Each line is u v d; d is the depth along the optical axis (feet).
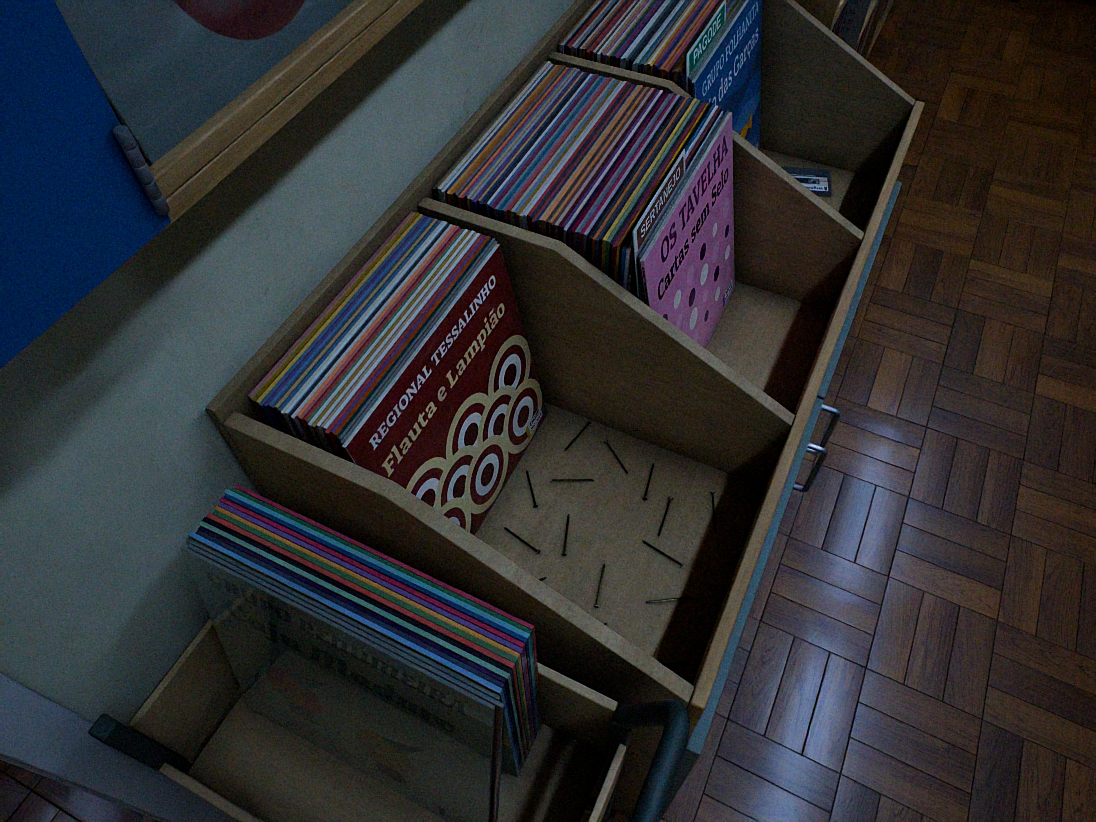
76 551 2.270
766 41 4.443
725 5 3.855
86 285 1.290
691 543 3.353
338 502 2.590
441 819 2.754
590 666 2.671
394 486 2.379
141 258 2.107
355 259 2.883
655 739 2.966
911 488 5.804
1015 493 5.766
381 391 2.590
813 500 5.759
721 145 3.448
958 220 7.504
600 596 3.221
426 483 2.939
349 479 2.393
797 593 5.340
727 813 4.568
